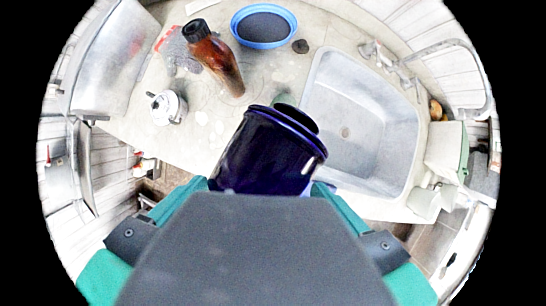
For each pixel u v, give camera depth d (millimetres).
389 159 486
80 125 295
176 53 282
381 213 383
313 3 264
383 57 267
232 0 262
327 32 295
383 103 425
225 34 286
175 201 73
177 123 249
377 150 562
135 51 214
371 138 552
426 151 354
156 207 62
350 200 365
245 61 303
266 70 309
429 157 332
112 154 704
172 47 263
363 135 548
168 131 317
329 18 286
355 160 562
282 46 300
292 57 306
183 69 295
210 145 327
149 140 316
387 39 260
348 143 550
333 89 514
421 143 357
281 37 293
